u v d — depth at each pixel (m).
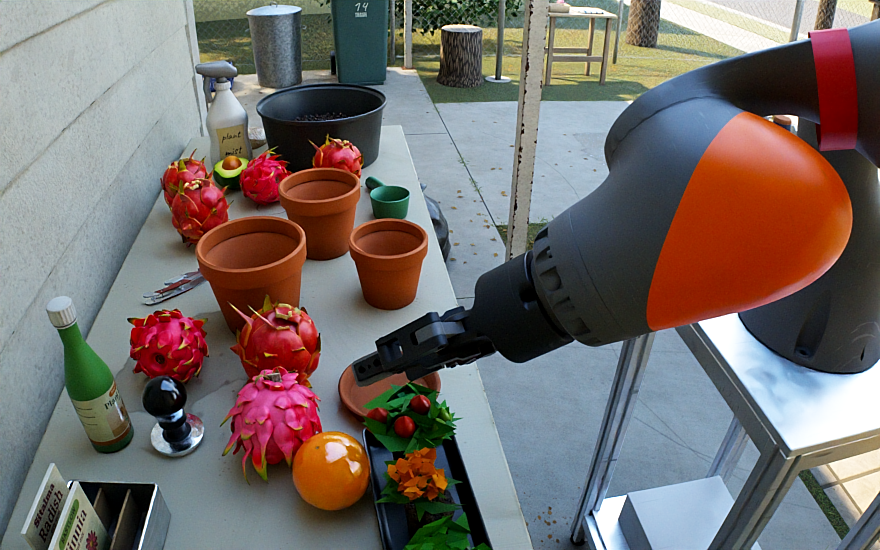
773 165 0.311
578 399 1.834
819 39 0.322
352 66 4.680
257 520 0.582
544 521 1.459
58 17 0.788
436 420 0.569
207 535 0.563
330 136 1.237
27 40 0.709
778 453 0.640
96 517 0.500
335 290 0.935
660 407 1.795
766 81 0.362
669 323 0.376
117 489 0.554
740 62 0.361
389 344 0.444
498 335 0.425
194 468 0.636
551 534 1.426
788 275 0.322
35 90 0.734
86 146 0.914
